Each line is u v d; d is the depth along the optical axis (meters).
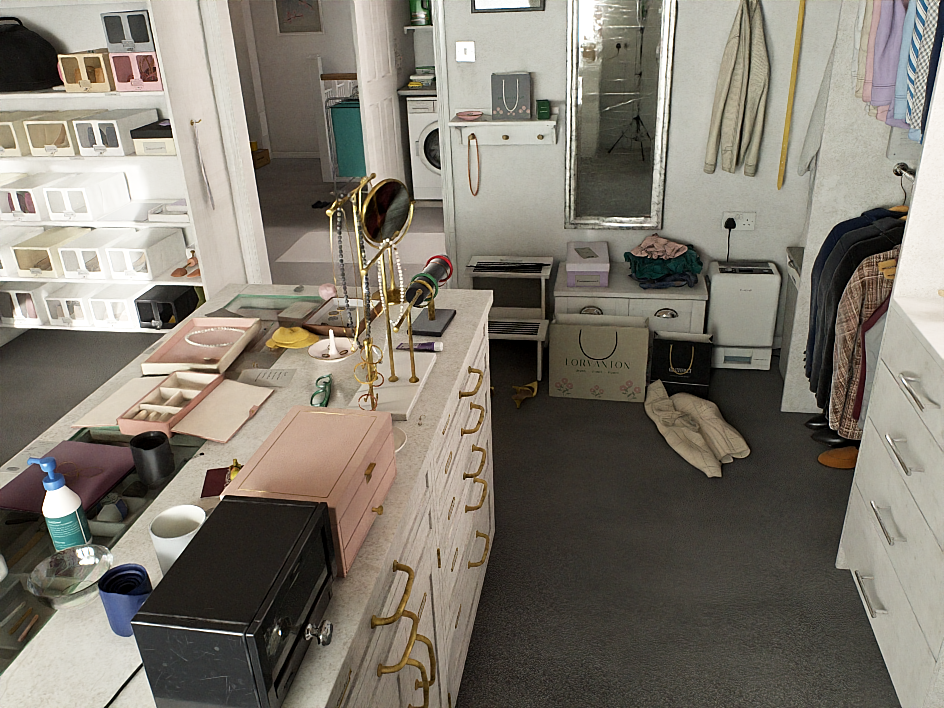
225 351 1.893
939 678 1.697
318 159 8.360
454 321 2.016
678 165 3.571
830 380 2.823
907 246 1.993
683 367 3.398
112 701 0.977
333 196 6.908
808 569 2.453
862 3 2.514
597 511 2.759
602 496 2.836
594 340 3.364
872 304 2.546
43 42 3.624
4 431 3.424
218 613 0.878
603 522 2.702
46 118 3.678
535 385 3.566
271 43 7.997
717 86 3.361
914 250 1.994
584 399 3.479
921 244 1.985
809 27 3.240
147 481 1.403
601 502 2.804
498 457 3.090
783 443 3.099
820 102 3.276
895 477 1.987
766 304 3.490
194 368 1.783
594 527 2.680
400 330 1.978
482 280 3.982
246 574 0.934
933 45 1.926
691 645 2.198
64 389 3.764
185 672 0.894
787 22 3.246
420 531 1.502
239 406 1.631
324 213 6.417
